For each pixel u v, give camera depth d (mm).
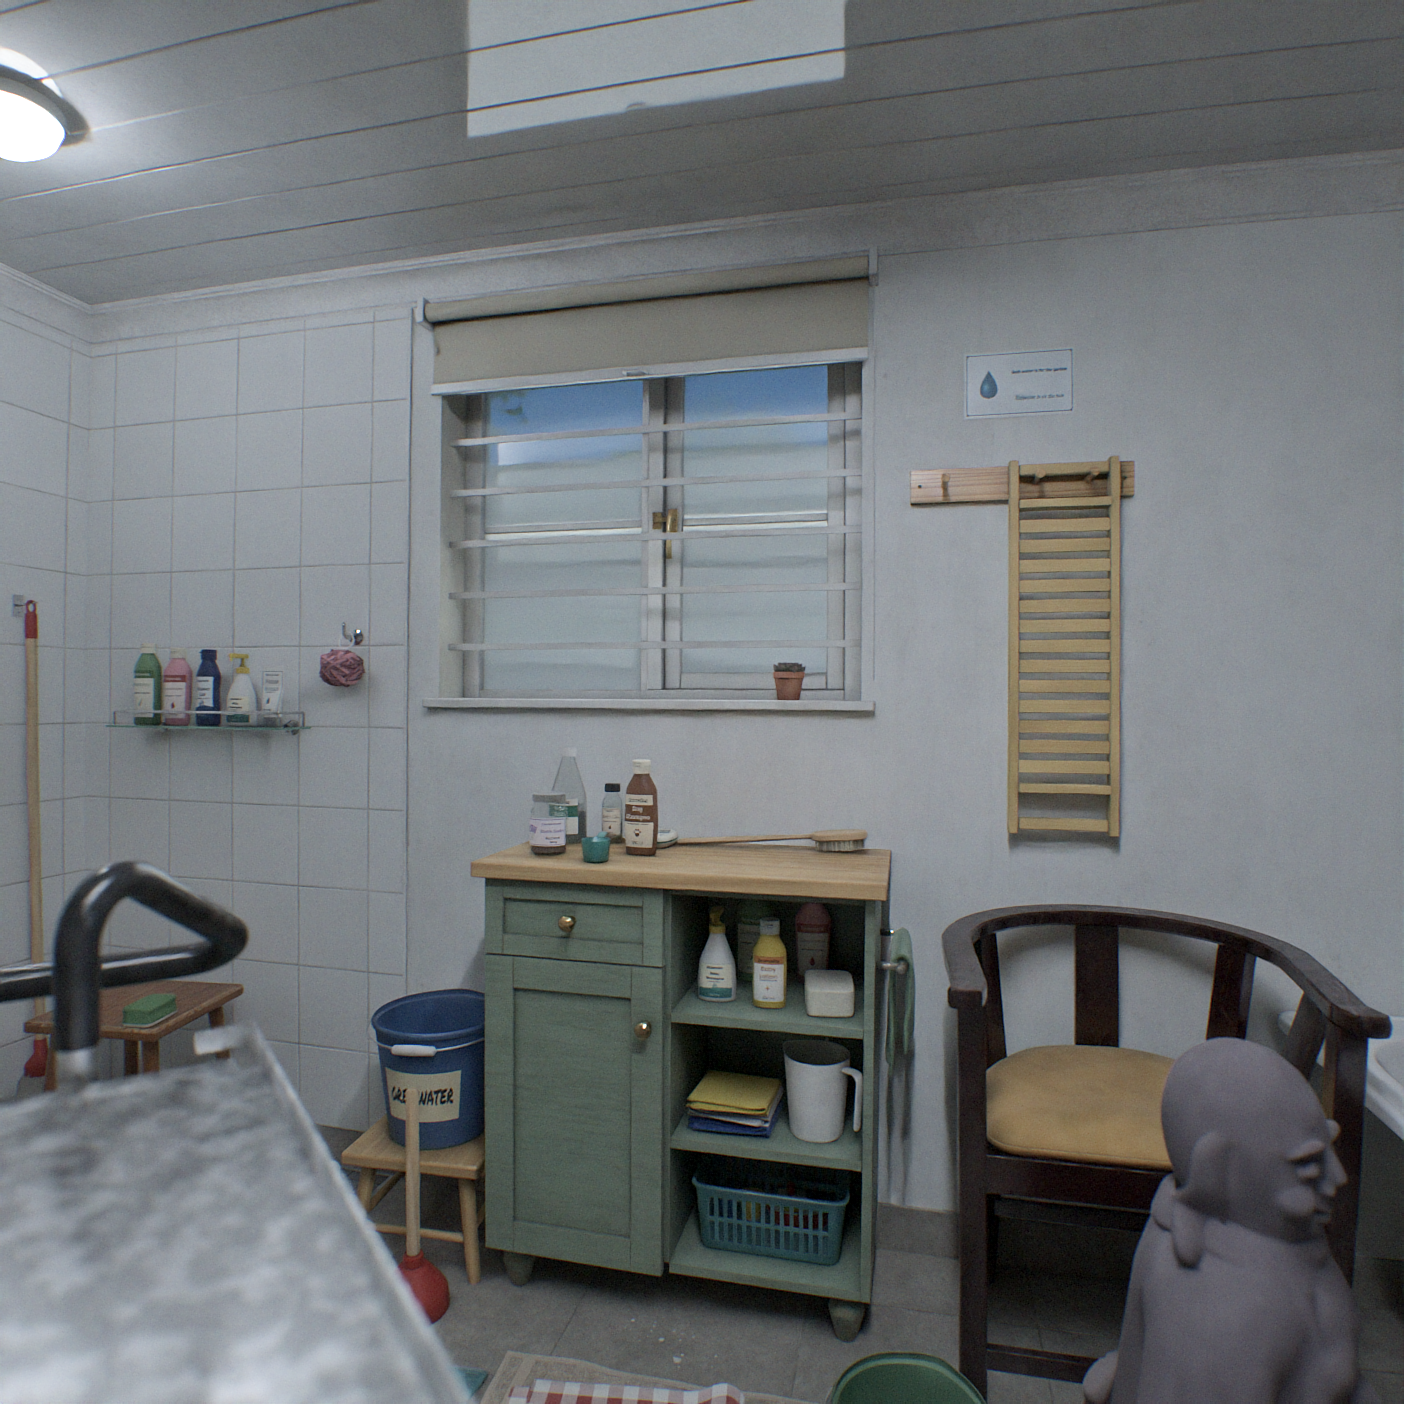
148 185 1738
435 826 2109
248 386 2232
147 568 2303
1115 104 1491
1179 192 1706
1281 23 1291
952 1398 1246
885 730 1865
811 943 1782
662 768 1978
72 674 2314
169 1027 1881
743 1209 1643
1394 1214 1634
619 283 1951
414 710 2124
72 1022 592
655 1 1279
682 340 1954
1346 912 1659
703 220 1888
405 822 2118
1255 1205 872
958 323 1834
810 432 2061
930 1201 1837
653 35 1348
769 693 2044
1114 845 1758
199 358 2269
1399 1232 1632
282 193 1776
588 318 2007
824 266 1843
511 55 1391
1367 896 1651
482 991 2078
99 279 2136
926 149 1629
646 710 1988
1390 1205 1636
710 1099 1672
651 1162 1612
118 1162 486
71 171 1683
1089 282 1774
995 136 1586
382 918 2133
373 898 2139
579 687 2179
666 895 1628
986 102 1494
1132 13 1284
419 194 1786
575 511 2184
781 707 1891
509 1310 1653
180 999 2028
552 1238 1657
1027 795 1798
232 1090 582
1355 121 1510
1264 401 1697
